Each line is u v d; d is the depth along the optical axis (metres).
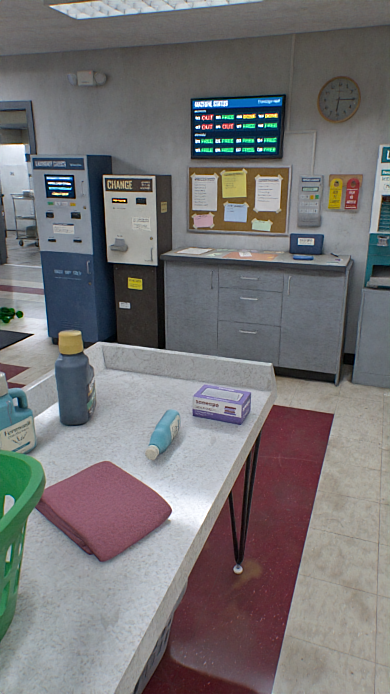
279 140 3.939
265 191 4.130
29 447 1.462
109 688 0.823
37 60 4.467
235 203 4.242
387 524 2.440
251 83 3.943
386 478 2.791
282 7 3.128
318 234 4.040
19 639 0.907
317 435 3.224
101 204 4.397
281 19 3.386
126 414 1.700
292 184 4.063
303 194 4.020
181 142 4.258
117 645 0.894
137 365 2.051
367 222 3.963
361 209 3.949
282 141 3.937
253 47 3.865
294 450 3.056
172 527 1.176
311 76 3.793
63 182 4.232
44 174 4.269
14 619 0.945
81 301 4.533
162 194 4.213
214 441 1.535
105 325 4.695
